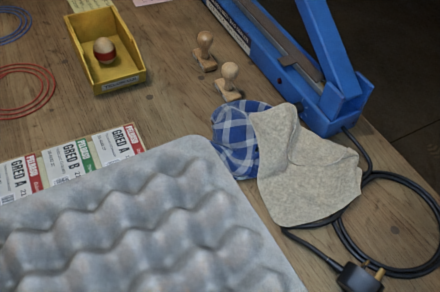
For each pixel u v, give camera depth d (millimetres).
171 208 396
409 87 2057
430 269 540
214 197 392
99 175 421
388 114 1919
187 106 713
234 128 612
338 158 651
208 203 398
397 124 1881
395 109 1945
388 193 624
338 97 598
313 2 616
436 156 1772
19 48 780
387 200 616
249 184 616
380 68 2138
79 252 349
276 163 610
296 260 543
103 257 360
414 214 603
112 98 712
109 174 423
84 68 702
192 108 711
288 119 639
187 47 820
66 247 375
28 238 357
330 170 641
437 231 586
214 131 626
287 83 703
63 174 592
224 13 833
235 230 379
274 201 597
